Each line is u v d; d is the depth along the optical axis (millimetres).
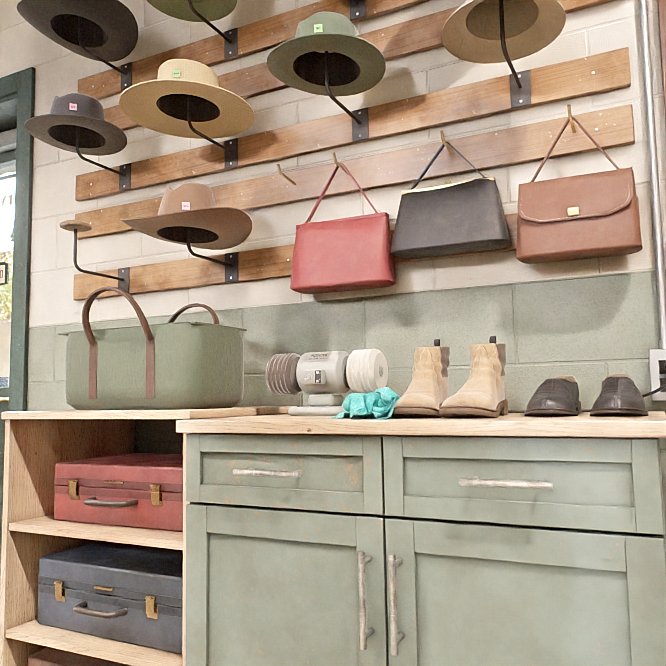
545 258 1500
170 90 1719
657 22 1504
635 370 1468
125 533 1532
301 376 1568
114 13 1998
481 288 1641
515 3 1504
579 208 1441
